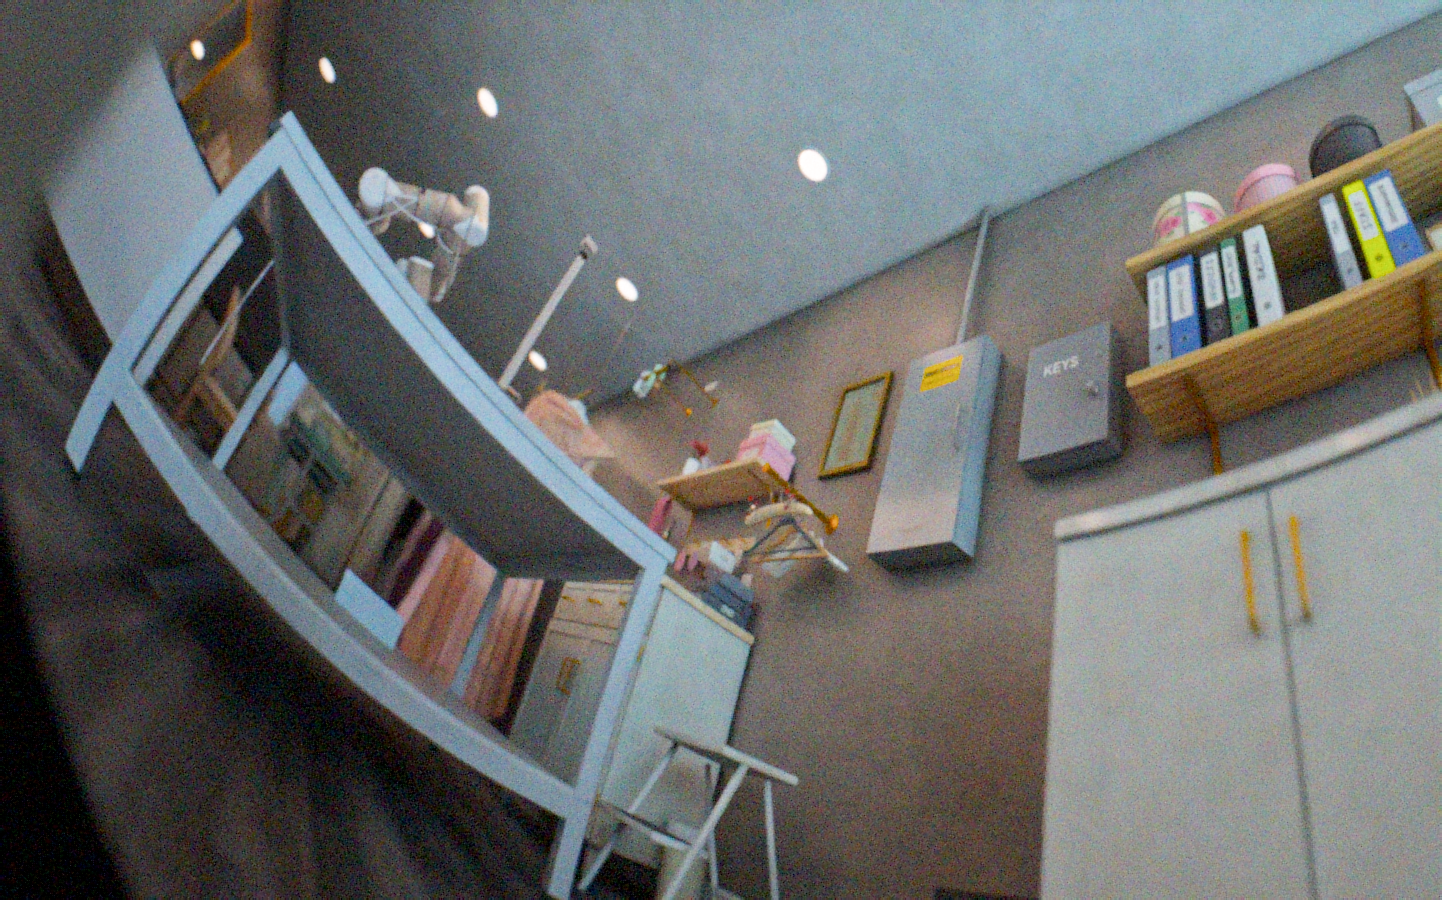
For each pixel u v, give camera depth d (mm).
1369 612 734
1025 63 2386
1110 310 2050
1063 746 781
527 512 1225
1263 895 543
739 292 3069
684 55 2323
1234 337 1424
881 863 1072
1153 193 2352
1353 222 1510
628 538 1125
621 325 3291
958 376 2009
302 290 801
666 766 1089
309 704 420
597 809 960
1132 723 770
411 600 1885
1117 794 703
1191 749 712
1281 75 2411
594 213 2796
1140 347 1883
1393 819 543
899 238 2843
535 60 2288
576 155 2590
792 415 2495
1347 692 676
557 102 2418
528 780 657
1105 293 2115
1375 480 857
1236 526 918
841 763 1298
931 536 1603
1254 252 1583
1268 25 2303
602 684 927
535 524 1268
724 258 2939
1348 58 2326
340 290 768
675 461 2719
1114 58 2377
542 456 984
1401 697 638
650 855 1023
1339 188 1618
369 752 523
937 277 2671
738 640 1642
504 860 610
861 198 2722
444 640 1562
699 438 2753
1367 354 1433
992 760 1191
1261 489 950
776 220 2796
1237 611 824
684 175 2657
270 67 1927
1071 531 1031
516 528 1339
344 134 2463
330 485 1507
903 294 2712
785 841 1164
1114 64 2390
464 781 967
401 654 968
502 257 3026
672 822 1080
